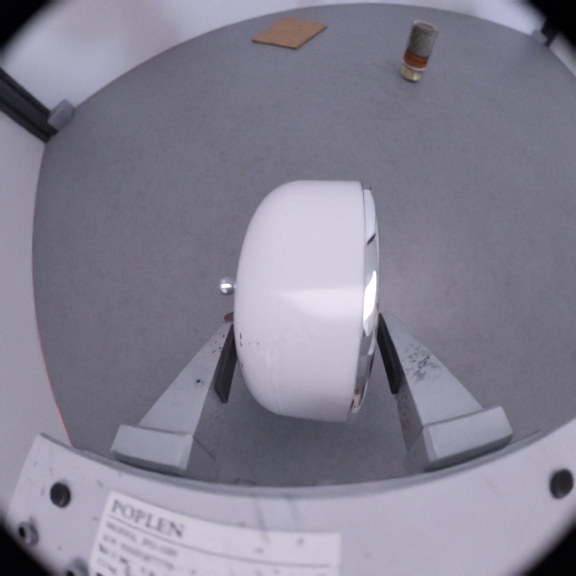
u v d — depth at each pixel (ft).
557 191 0.659
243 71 0.841
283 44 0.837
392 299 0.678
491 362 0.623
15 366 0.591
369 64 0.799
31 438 0.522
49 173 0.896
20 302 0.710
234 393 0.682
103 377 0.722
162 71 0.901
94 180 0.836
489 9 0.727
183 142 0.808
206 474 0.197
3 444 0.381
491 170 0.698
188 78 0.867
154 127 0.838
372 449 0.627
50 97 0.771
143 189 0.796
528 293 0.633
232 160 0.776
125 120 0.869
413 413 0.204
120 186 0.812
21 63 0.431
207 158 0.786
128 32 0.707
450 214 0.692
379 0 0.867
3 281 0.630
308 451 0.642
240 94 0.819
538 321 0.616
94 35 0.604
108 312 0.749
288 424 0.658
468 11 0.824
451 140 0.724
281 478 0.636
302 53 0.833
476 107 0.736
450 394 0.199
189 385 0.252
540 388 0.582
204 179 0.775
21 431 0.492
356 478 0.617
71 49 0.592
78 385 0.728
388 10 0.872
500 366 0.617
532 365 0.600
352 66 0.802
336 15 0.877
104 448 0.689
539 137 0.695
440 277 0.673
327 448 0.639
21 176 0.771
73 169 0.867
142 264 0.757
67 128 0.936
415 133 0.738
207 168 0.780
